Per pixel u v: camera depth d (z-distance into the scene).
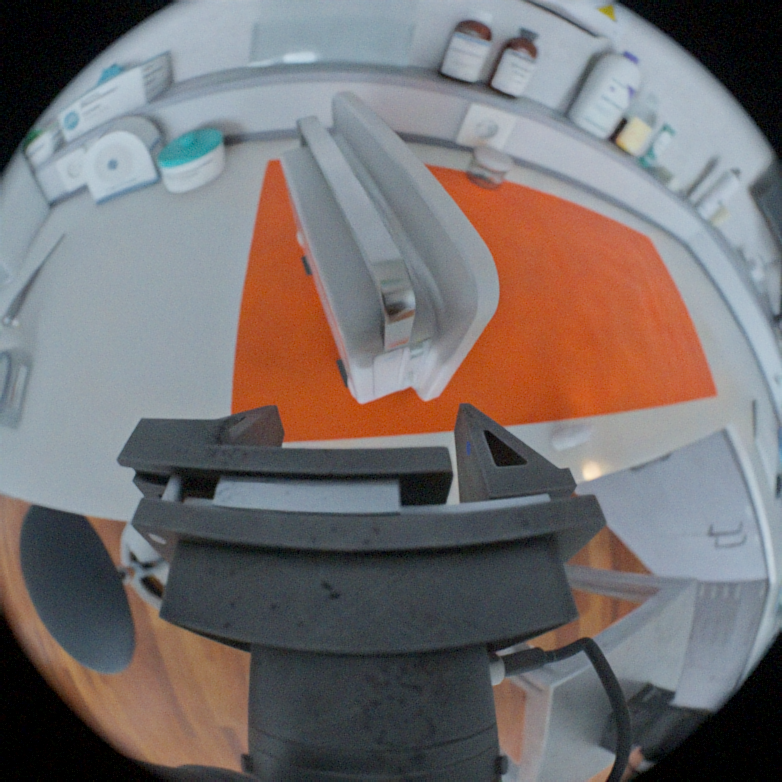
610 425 0.289
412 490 0.068
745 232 0.527
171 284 0.247
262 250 0.274
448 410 0.257
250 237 0.279
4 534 0.469
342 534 0.052
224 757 0.463
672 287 0.437
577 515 0.054
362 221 0.117
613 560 1.053
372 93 0.299
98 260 0.237
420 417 0.251
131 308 0.231
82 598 0.252
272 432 0.113
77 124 0.141
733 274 0.473
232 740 0.528
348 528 0.053
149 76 0.160
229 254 0.268
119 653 0.253
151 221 0.266
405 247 0.143
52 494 0.156
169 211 0.275
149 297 0.238
